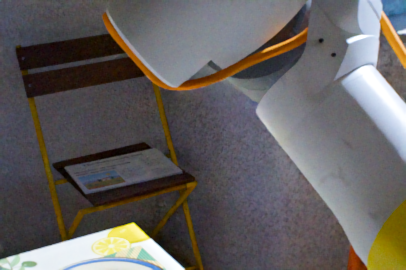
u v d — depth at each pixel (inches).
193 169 100.75
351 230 15.86
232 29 17.59
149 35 17.21
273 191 84.88
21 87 96.48
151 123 107.08
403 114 15.87
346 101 15.69
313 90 15.86
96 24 98.88
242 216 91.94
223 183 94.41
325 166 15.85
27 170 100.12
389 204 15.08
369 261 15.63
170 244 112.00
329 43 15.86
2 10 92.50
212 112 93.32
